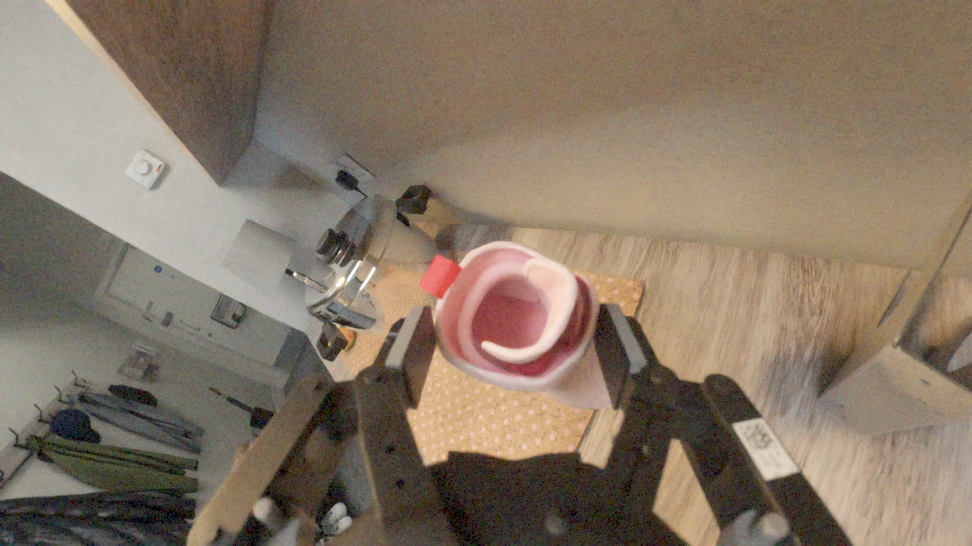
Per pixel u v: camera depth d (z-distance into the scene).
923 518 0.097
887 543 0.104
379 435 0.066
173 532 0.783
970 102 0.074
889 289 0.162
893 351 0.080
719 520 0.059
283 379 3.092
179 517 0.938
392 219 0.469
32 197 1.443
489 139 0.360
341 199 1.013
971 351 0.110
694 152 0.226
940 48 0.070
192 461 1.222
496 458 0.067
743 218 0.255
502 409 0.370
